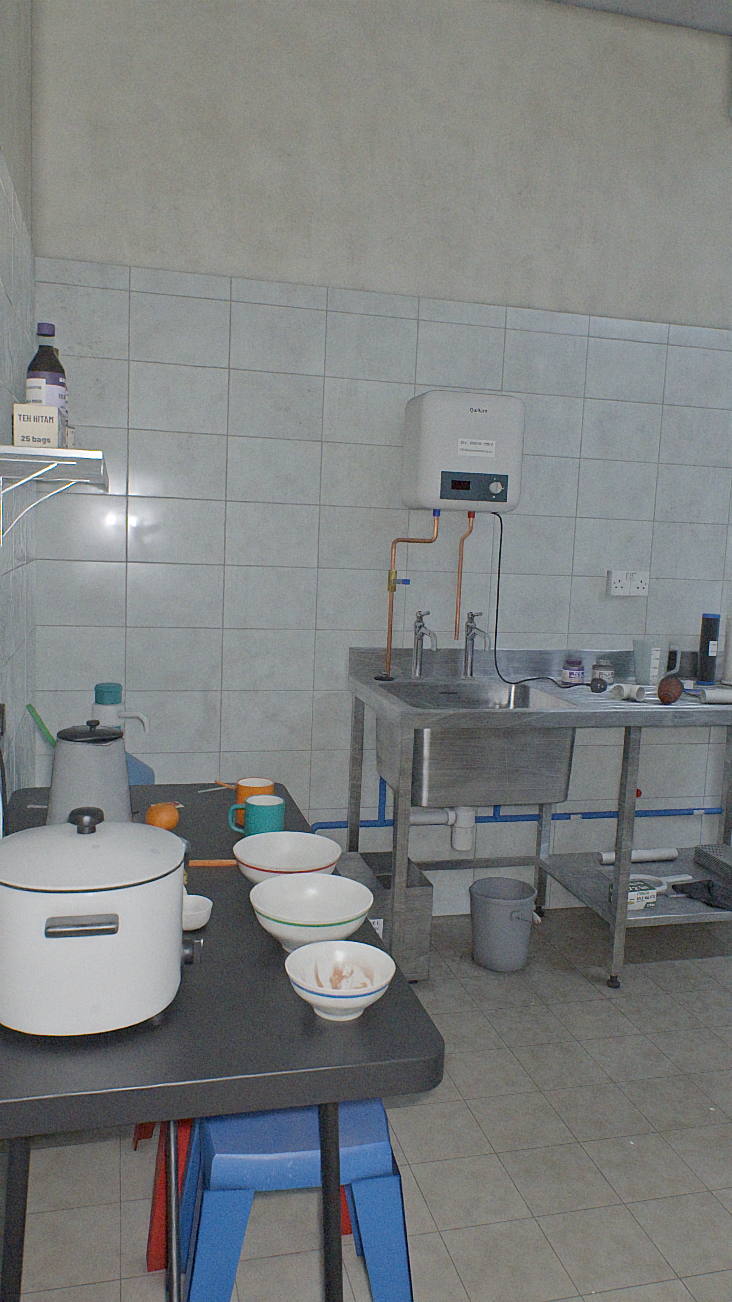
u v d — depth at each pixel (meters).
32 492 2.764
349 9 2.917
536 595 3.308
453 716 2.618
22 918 1.078
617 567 3.371
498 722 2.653
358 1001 1.151
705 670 3.332
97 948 1.088
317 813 3.215
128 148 2.815
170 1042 1.116
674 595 3.441
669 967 3.044
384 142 2.994
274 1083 1.065
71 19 2.734
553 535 3.295
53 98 2.749
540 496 3.265
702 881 3.120
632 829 2.829
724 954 3.157
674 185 3.249
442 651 3.231
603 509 3.329
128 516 2.940
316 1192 1.944
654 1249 1.826
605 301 3.242
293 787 3.182
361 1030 1.160
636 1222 1.896
